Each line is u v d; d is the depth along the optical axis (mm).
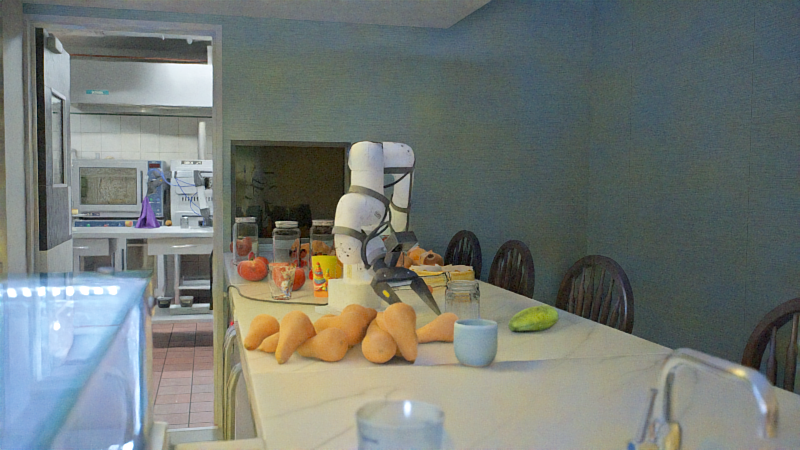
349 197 1843
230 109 3926
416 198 4194
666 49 3682
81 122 8136
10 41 3435
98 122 8177
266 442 1063
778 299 2968
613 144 4168
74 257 7457
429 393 1318
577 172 4421
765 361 3039
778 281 2967
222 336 3977
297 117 4011
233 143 3935
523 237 4361
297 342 1546
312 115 4030
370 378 1417
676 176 3609
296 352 1629
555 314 1883
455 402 1265
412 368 1496
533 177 4356
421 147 4185
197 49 8199
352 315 1581
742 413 1217
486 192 4291
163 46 8034
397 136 4148
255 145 4014
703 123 3410
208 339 6239
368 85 4094
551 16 4327
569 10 4352
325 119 4048
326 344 1520
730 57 3232
